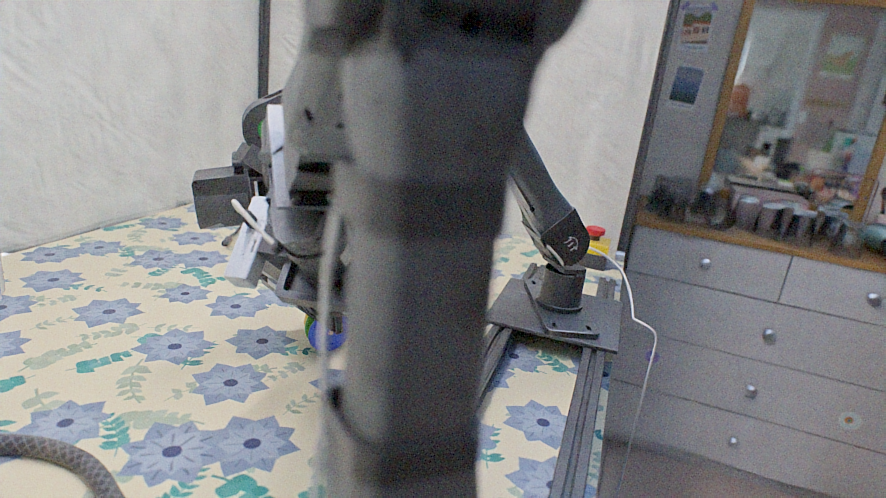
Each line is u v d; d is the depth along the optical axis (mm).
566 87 1241
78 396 603
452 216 201
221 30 1305
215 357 707
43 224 986
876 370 1644
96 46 1019
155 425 573
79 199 1046
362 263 210
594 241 1187
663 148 2113
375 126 187
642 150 1203
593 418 617
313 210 462
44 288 831
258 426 590
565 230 792
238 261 546
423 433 225
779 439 1793
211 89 1311
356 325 219
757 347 1748
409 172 191
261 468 533
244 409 615
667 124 2087
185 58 1222
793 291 1671
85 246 1002
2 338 693
